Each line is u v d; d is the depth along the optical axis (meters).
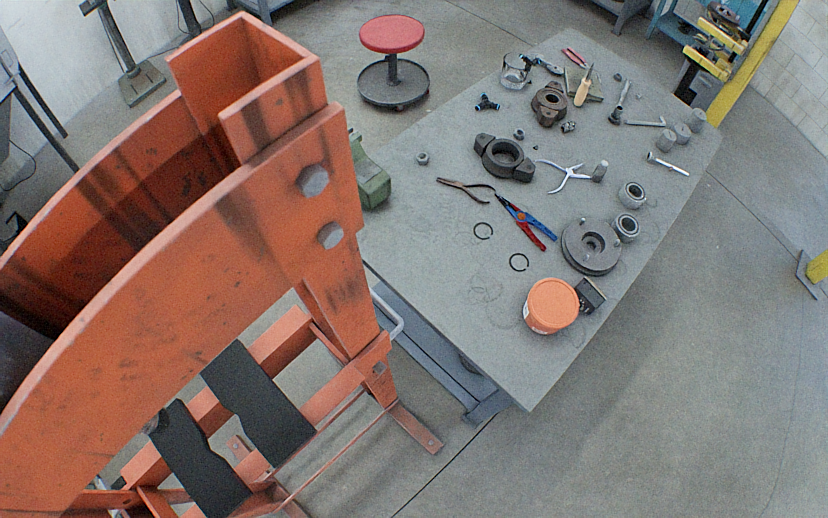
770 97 2.766
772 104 2.793
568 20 2.929
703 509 1.505
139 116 2.326
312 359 1.754
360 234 1.021
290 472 1.543
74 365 0.202
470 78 2.518
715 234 2.144
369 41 1.965
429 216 1.051
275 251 0.323
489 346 0.923
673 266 2.037
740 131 2.569
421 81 2.374
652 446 1.647
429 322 0.955
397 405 1.648
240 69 0.297
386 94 2.314
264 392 0.677
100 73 2.322
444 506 1.527
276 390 0.680
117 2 2.021
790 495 1.490
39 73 1.822
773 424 1.675
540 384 0.892
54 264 0.257
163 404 0.323
